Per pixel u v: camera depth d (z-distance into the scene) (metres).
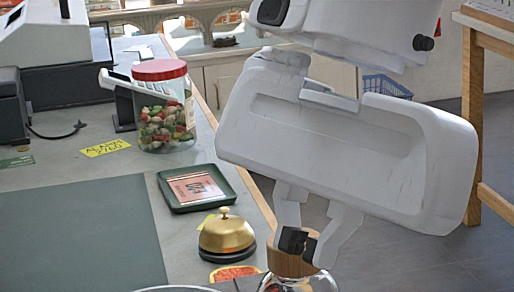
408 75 4.715
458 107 4.649
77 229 1.283
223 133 0.614
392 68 0.539
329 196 0.538
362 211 0.521
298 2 0.557
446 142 0.485
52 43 1.879
